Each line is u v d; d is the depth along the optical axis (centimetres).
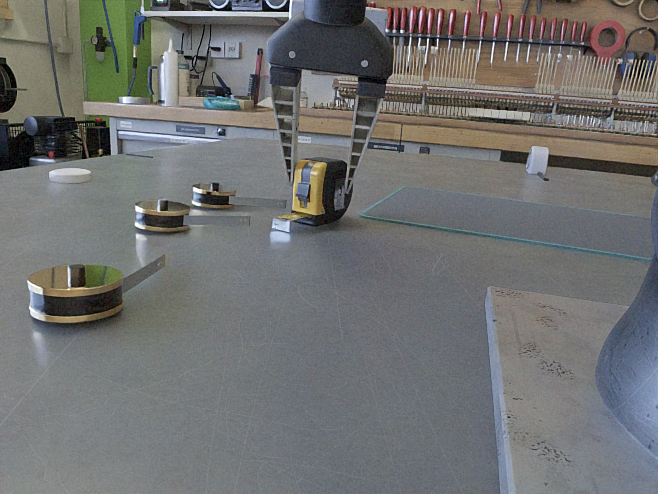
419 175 90.9
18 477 15.5
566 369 22.0
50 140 191.4
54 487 15.3
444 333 28.1
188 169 79.7
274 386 21.8
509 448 16.6
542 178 98.2
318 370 23.4
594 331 26.2
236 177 75.1
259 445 18.0
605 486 15.0
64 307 25.2
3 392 19.8
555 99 177.1
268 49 41.1
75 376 21.4
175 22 231.0
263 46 235.4
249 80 241.9
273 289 32.7
